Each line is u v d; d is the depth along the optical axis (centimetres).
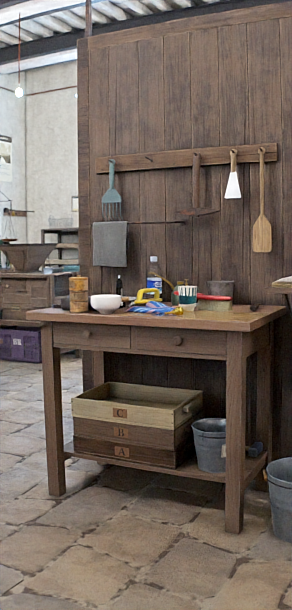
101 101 288.9
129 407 242.1
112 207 291.6
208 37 261.5
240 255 265.1
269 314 229.3
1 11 615.3
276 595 176.7
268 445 255.2
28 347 560.3
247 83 255.8
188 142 270.9
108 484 270.4
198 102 266.8
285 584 182.9
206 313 230.3
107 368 292.1
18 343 564.7
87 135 294.0
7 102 860.9
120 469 289.4
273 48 249.0
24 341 604.6
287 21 244.9
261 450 253.4
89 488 265.6
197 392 263.8
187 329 220.7
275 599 174.6
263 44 250.7
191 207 273.3
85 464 296.3
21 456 308.1
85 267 301.5
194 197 264.2
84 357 306.9
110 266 284.8
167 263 281.3
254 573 190.6
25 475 280.7
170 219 278.5
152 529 225.4
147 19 703.1
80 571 193.7
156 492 260.8
